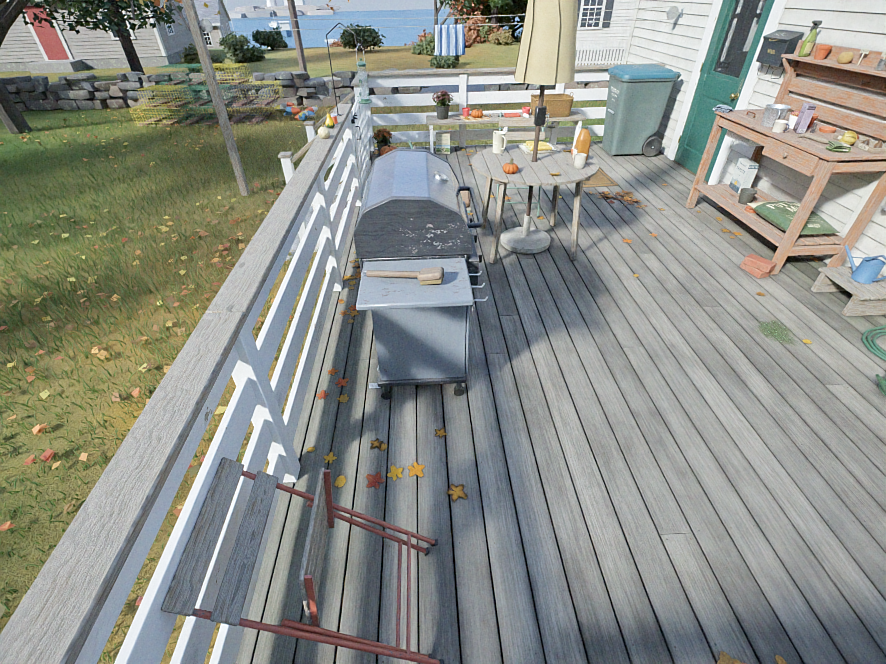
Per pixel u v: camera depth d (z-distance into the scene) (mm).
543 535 1854
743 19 4414
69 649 742
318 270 2804
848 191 3365
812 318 2996
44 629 764
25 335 3805
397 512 1948
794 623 1584
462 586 1703
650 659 1509
